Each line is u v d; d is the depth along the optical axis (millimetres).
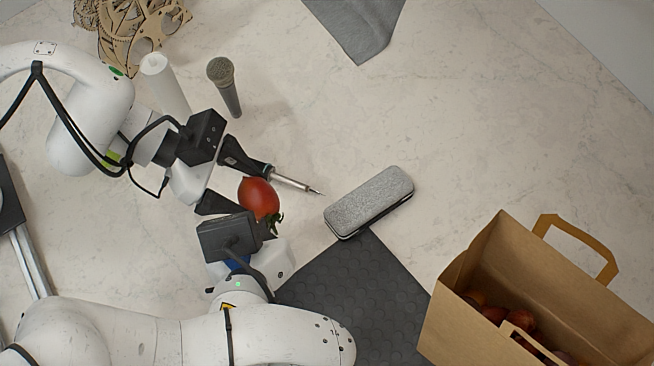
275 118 1255
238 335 610
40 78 689
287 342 617
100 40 1284
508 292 931
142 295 1105
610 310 756
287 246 806
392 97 1252
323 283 1080
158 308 1091
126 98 746
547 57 1264
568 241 1074
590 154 1150
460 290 973
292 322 639
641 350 756
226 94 1186
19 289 1132
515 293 917
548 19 1311
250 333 612
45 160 1265
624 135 1161
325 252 1107
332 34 1341
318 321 660
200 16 1408
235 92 1199
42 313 535
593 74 1234
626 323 744
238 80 1310
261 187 921
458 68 1270
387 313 1045
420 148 1191
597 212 1094
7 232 1193
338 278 1082
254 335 612
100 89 721
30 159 1271
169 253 1139
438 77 1264
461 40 1304
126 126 826
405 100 1246
